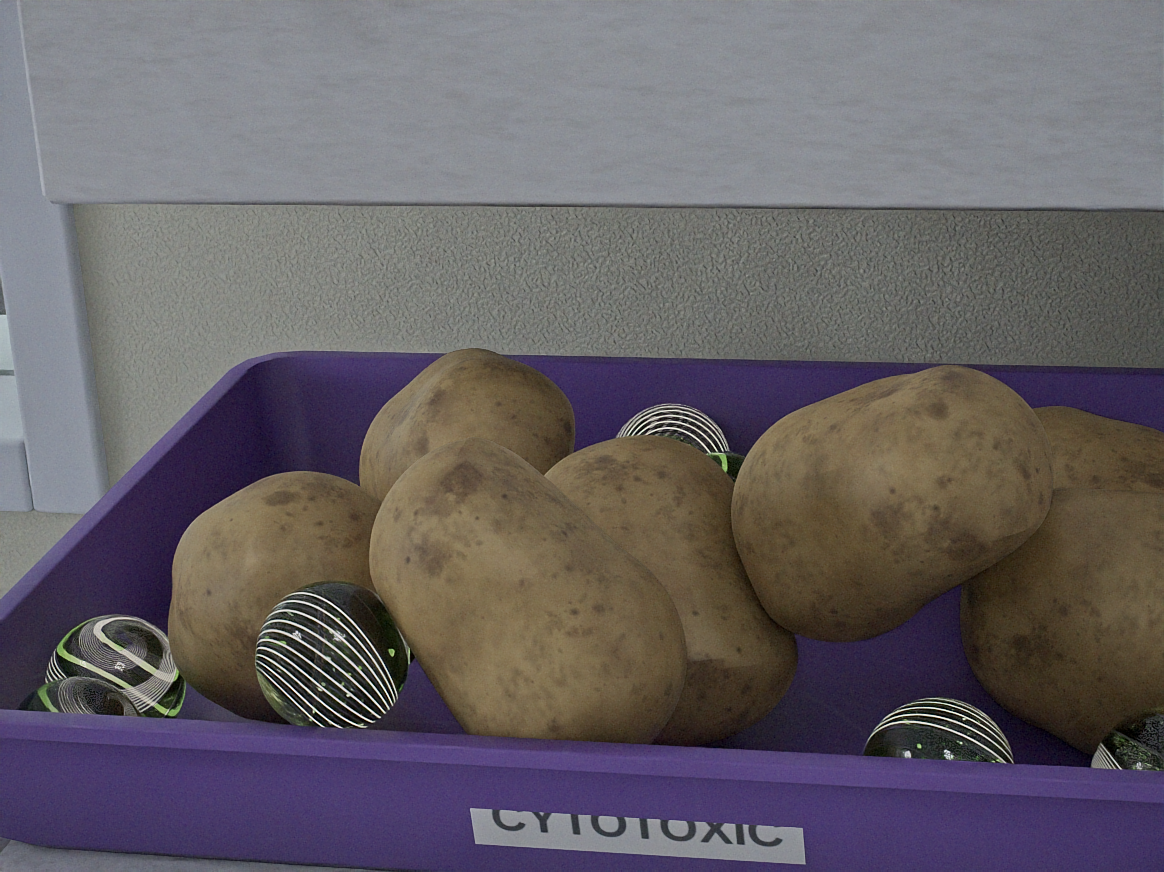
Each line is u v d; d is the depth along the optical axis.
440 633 0.765
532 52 0.883
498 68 0.888
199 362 1.246
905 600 0.802
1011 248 1.142
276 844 0.803
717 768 0.747
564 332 1.201
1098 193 0.858
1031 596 0.813
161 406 1.258
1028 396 0.999
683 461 0.854
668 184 0.888
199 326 1.240
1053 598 0.808
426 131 0.901
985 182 0.865
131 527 0.947
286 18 0.898
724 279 1.175
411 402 0.934
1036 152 0.858
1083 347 1.150
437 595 0.760
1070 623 0.805
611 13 0.873
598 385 1.036
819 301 1.169
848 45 0.859
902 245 1.152
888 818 0.749
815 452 0.805
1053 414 0.902
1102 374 0.992
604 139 0.888
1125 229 1.129
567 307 1.196
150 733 0.785
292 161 0.915
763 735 0.860
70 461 1.270
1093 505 0.821
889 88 0.861
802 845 0.761
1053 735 0.848
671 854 0.772
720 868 0.771
